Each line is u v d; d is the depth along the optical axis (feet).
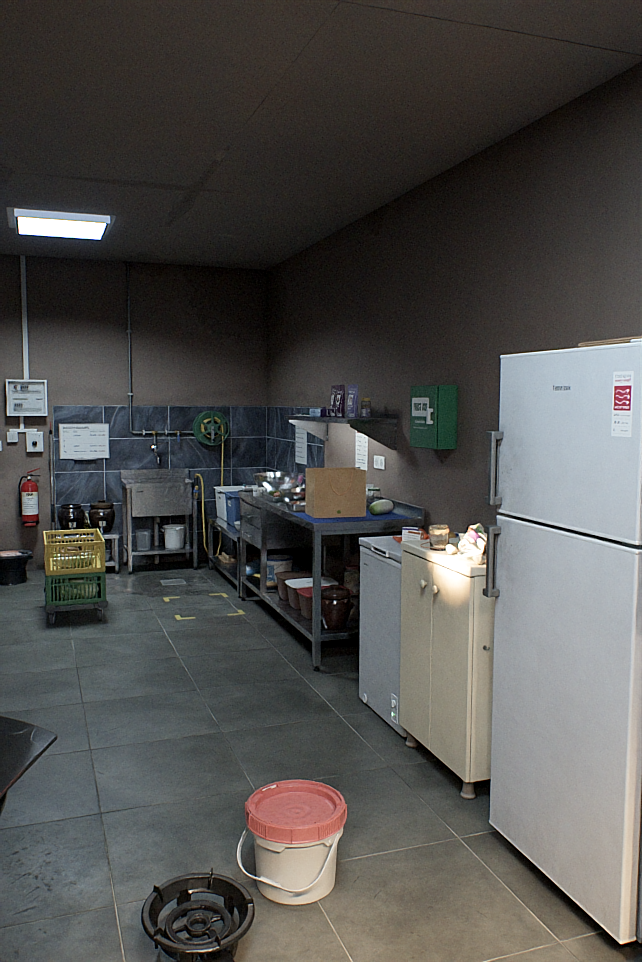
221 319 25.857
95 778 11.066
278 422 25.354
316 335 21.847
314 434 21.115
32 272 23.863
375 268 17.999
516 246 12.773
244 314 26.091
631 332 10.380
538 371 8.389
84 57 10.025
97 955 7.532
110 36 9.444
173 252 23.184
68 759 11.642
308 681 14.926
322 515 15.819
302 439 23.103
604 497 7.469
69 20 9.051
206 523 26.256
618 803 7.404
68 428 24.530
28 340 23.993
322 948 7.643
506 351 13.125
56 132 12.837
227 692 14.344
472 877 8.795
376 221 17.876
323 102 11.499
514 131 12.696
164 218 18.855
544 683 8.442
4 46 9.723
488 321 13.616
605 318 10.842
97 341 24.650
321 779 11.059
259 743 12.213
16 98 11.398
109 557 24.755
